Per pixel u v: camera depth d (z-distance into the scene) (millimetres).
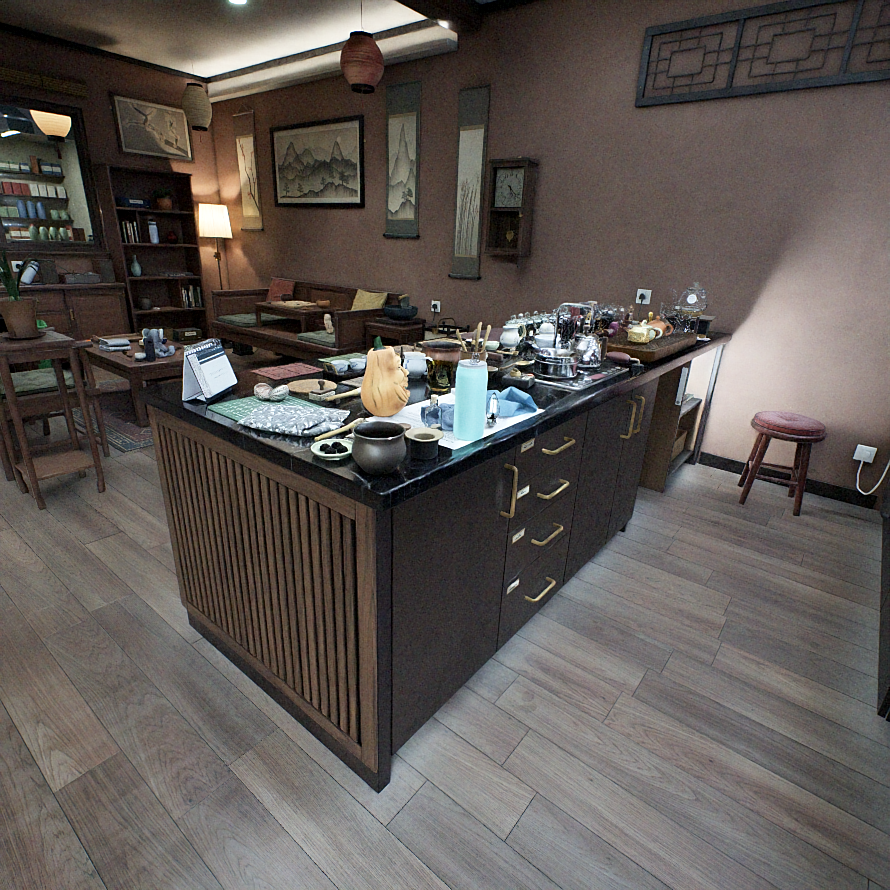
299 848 1172
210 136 5684
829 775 1394
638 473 2386
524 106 3516
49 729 1419
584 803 1295
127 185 5188
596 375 1882
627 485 2297
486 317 4138
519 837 1215
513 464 1399
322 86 4562
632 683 1660
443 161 4011
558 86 3348
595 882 1135
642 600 2056
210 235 5622
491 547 1424
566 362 1770
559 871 1152
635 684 1657
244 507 1315
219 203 5941
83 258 5075
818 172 2673
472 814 1258
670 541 2483
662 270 3251
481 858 1169
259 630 1456
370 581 1054
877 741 1500
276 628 1378
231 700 1533
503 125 3641
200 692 1555
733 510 2813
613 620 1938
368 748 1237
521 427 1344
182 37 4356
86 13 3953
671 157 3061
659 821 1262
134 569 2098
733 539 2527
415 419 1365
